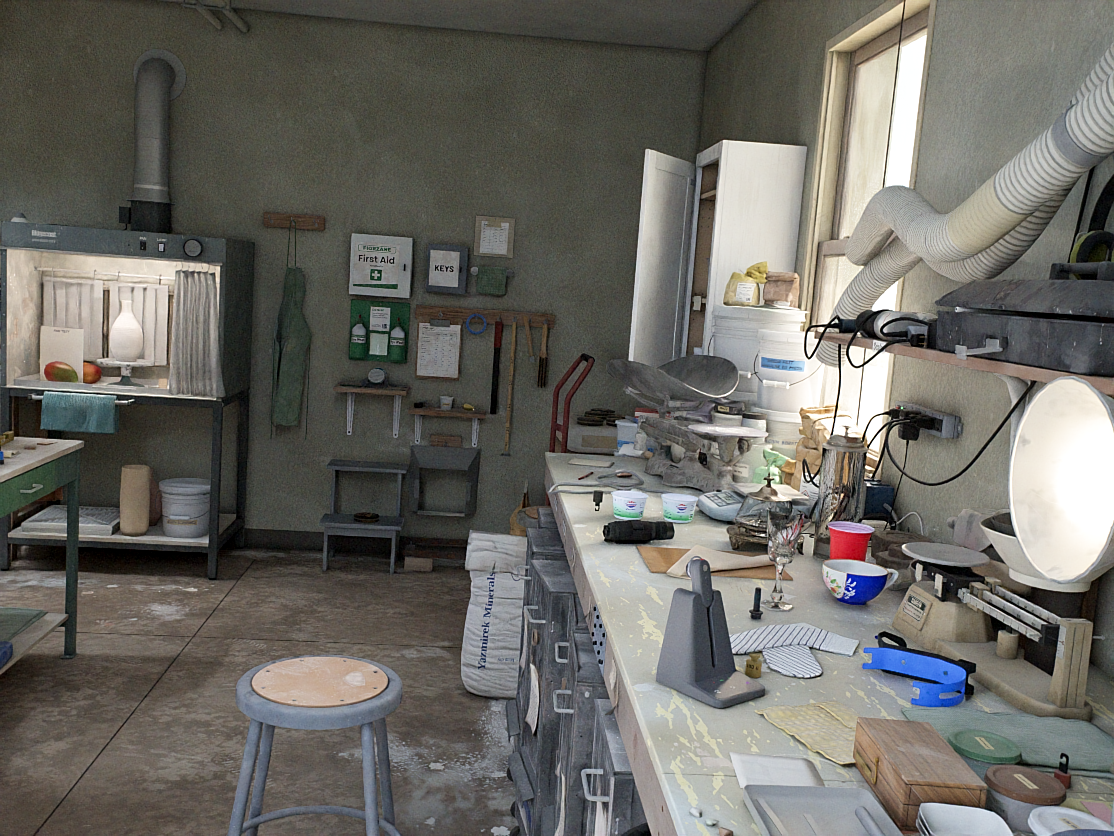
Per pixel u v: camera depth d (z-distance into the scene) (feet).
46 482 12.139
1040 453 2.746
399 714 12.338
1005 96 7.686
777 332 10.727
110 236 16.146
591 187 18.595
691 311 13.909
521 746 9.587
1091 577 5.743
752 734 4.850
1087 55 6.682
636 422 13.073
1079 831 3.448
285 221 18.264
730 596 7.011
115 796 10.099
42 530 16.771
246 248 17.666
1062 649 5.269
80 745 11.075
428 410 18.381
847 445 7.977
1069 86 6.859
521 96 18.319
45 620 13.085
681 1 15.338
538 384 18.682
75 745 11.068
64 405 16.175
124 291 17.403
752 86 15.088
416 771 10.977
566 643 8.361
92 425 16.225
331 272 18.485
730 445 10.279
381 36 18.043
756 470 10.498
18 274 16.685
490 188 18.482
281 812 8.622
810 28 12.507
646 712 5.008
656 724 4.880
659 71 18.421
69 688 12.465
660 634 6.141
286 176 18.230
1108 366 4.900
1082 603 6.232
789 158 12.312
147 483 16.922
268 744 8.384
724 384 10.892
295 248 18.161
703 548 8.090
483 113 18.313
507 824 10.054
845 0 11.327
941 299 6.466
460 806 10.327
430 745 11.594
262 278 18.421
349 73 18.084
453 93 18.238
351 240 18.050
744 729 4.898
